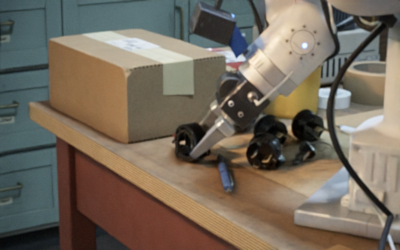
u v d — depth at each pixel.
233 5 3.149
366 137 0.980
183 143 1.270
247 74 1.152
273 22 1.164
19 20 2.767
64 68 1.388
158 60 1.274
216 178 1.135
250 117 1.151
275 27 1.143
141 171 1.169
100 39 1.413
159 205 1.233
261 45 1.146
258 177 1.140
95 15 2.892
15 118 2.835
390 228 0.945
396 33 0.966
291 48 1.130
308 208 0.992
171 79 1.274
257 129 1.242
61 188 1.486
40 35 2.813
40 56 2.824
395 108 0.983
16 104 2.782
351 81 1.476
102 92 1.297
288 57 1.132
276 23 1.147
